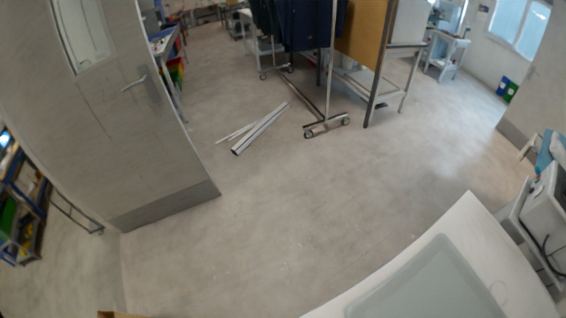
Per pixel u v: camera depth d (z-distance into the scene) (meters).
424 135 2.004
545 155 0.605
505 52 2.643
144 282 0.914
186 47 4.225
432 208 1.418
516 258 0.368
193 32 5.528
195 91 2.540
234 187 1.513
